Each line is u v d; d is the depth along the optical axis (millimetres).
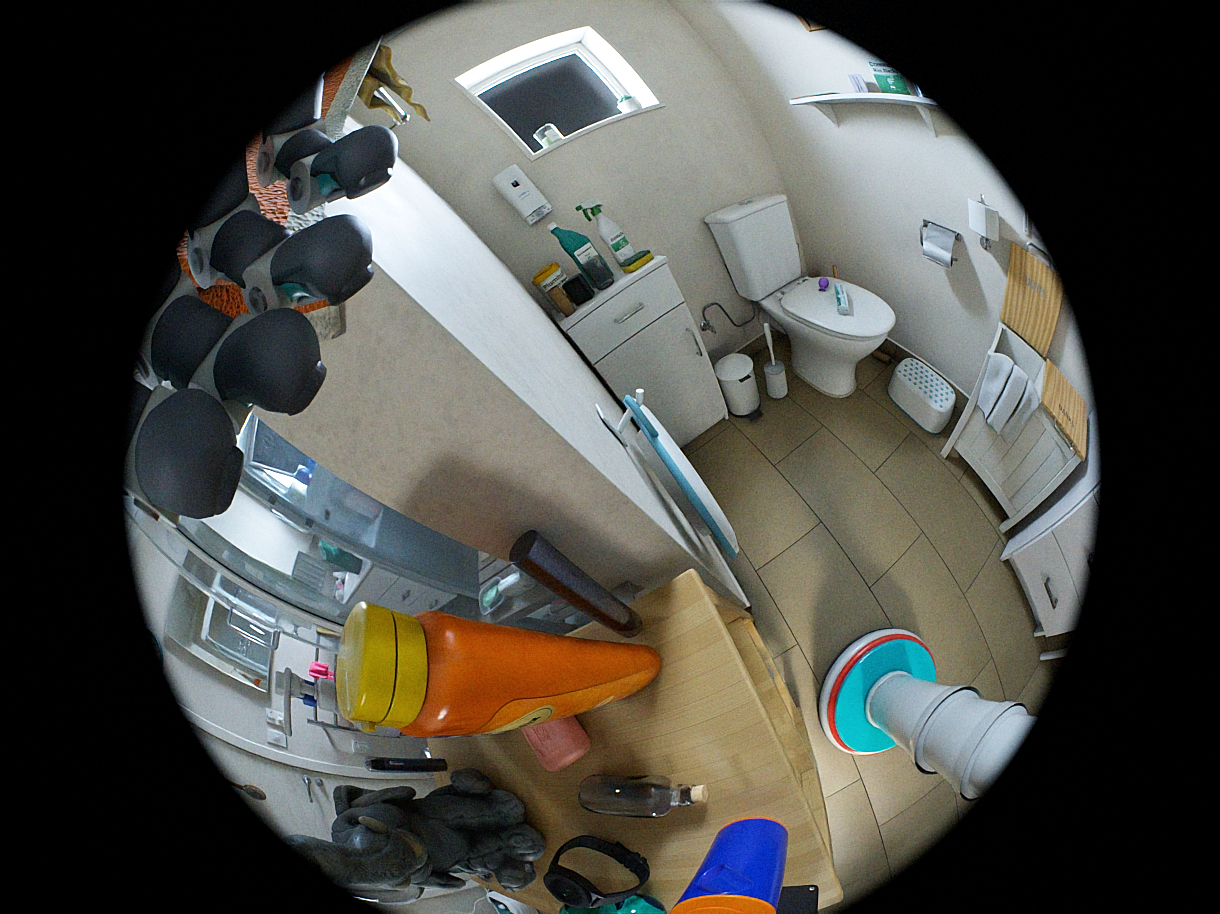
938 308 413
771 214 654
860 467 782
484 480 133
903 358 753
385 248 63
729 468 1114
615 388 935
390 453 103
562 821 129
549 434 128
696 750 139
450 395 99
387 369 80
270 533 789
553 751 163
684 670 183
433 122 255
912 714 154
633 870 67
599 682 118
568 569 168
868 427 814
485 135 375
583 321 742
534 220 623
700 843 78
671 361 924
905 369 666
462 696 60
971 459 398
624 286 696
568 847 90
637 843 95
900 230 352
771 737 119
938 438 583
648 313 778
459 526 149
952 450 524
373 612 58
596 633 240
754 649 388
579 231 741
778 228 701
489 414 111
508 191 525
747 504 997
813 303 722
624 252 737
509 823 122
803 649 634
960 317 326
